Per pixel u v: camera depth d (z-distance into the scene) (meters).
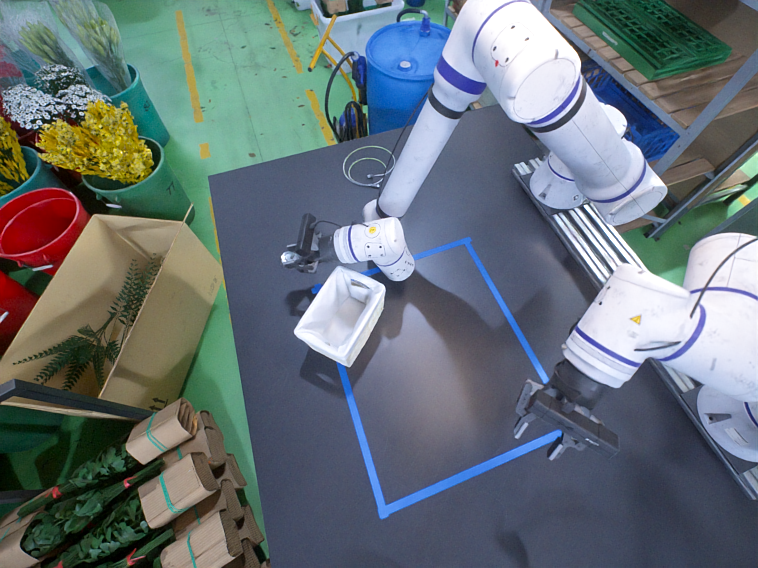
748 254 0.521
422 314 1.076
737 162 1.736
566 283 1.125
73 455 1.701
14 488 1.637
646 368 0.996
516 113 0.567
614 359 0.500
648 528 0.819
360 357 1.013
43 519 1.171
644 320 0.479
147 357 1.580
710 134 1.806
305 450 0.899
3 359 1.424
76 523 1.170
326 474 0.873
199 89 3.053
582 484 0.861
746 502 0.843
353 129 2.205
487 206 1.276
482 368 0.997
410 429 0.922
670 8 1.653
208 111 2.913
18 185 2.168
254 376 0.988
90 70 2.390
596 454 0.892
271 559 0.794
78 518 1.174
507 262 1.163
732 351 0.456
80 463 1.685
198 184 2.530
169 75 3.150
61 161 1.737
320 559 0.793
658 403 0.951
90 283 1.783
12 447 1.600
